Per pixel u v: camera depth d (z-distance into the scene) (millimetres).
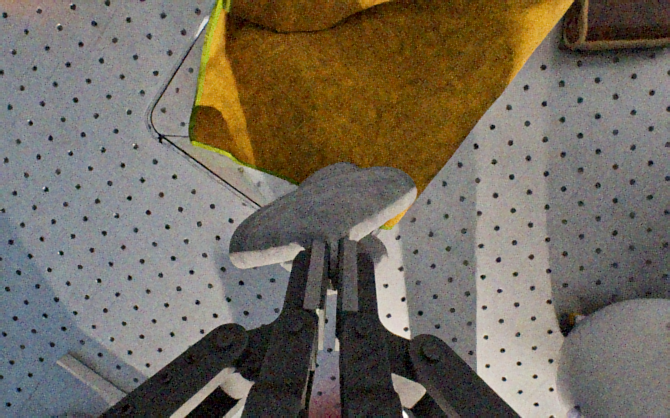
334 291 125
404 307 348
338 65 285
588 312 345
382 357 83
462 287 344
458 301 346
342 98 282
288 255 137
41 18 314
